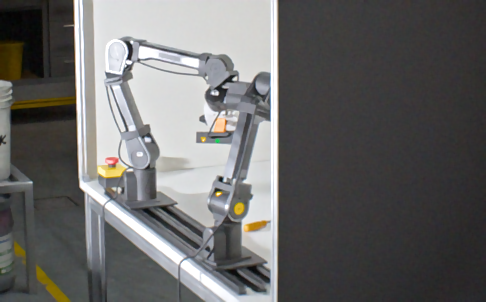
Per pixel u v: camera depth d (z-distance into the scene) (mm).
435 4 2459
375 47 2422
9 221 4923
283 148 2380
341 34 2391
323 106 2398
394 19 2429
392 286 2514
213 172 3763
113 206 3398
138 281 5056
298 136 2388
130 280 5070
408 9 2438
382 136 2455
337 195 2437
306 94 2382
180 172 3771
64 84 8530
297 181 2401
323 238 2439
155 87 3743
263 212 3300
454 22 2480
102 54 3670
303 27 2360
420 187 2504
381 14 2417
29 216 4852
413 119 2476
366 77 2424
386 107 2449
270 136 3900
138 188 3325
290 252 2417
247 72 3843
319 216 2429
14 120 8522
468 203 2554
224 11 3788
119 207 3377
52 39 8957
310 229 2426
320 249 2440
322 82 2391
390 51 2435
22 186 4825
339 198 2439
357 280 2481
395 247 2503
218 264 2763
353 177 2444
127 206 3286
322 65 2386
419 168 2497
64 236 5719
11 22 9509
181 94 3775
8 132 4886
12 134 8051
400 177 2484
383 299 2511
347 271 2470
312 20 2365
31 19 9371
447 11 2471
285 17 2344
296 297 2436
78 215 6080
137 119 3318
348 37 2398
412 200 2502
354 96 2420
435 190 2519
